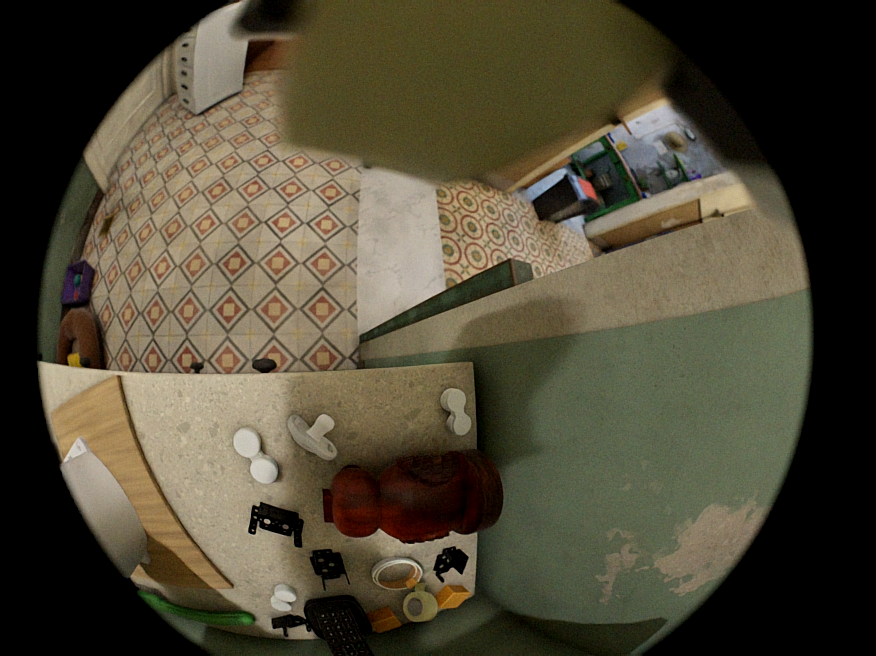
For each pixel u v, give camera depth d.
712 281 0.080
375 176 1.119
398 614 0.195
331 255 0.976
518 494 0.246
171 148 0.510
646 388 0.134
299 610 0.136
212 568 0.099
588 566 0.132
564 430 0.203
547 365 0.227
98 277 0.326
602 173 2.307
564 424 0.204
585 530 0.155
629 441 0.141
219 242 0.736
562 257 1.874
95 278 0.309
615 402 0.159
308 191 0.944
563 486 0.193
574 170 2.639
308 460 0.201
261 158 0.825
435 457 0.211
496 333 0.297
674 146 1.120
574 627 0.090
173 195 0.585
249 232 0.806
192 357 0.652
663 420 0.116
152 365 0.541
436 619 0.207
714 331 0.081
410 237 1.171
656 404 0.124
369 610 0.180
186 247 0.651
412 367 0.267
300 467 0.196
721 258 0.069
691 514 0.063
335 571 0.180
